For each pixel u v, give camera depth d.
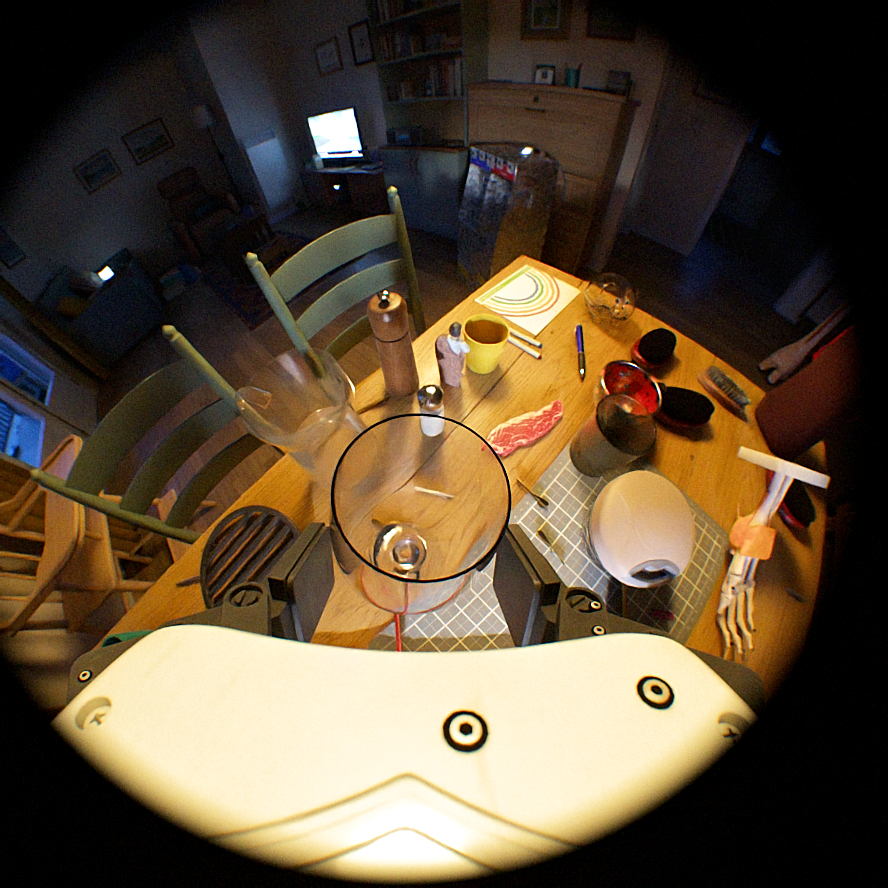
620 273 1.687
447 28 0.939
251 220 1.811
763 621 0.175
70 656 0.486
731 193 2.181
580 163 1.001
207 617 0.056
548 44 0.788
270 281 0.487
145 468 0.433
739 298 1.456
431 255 1.989
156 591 0.316
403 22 0.970
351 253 0.588
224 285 2.286
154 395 0.401
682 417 0.324
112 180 1.910
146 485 0.445
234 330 1.855
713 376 0.347
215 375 0.458
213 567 0.332
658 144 1.256
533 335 0.471
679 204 1.549
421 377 0.453
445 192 1.760
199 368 0.427
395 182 1.973
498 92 0.956
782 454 0.261
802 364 1.058
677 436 0.336
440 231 2.130
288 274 0.513
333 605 0.298
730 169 1.035
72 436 0.510
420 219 2.124
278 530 0.353
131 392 0.367
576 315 0.486
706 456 0.310
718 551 0.241
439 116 1.555
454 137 1.636
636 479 0.237
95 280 2.168
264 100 1.936
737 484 0.277
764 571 0.206
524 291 0.535
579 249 1.379
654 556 0.193
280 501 0.375
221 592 0.313
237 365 1.645
